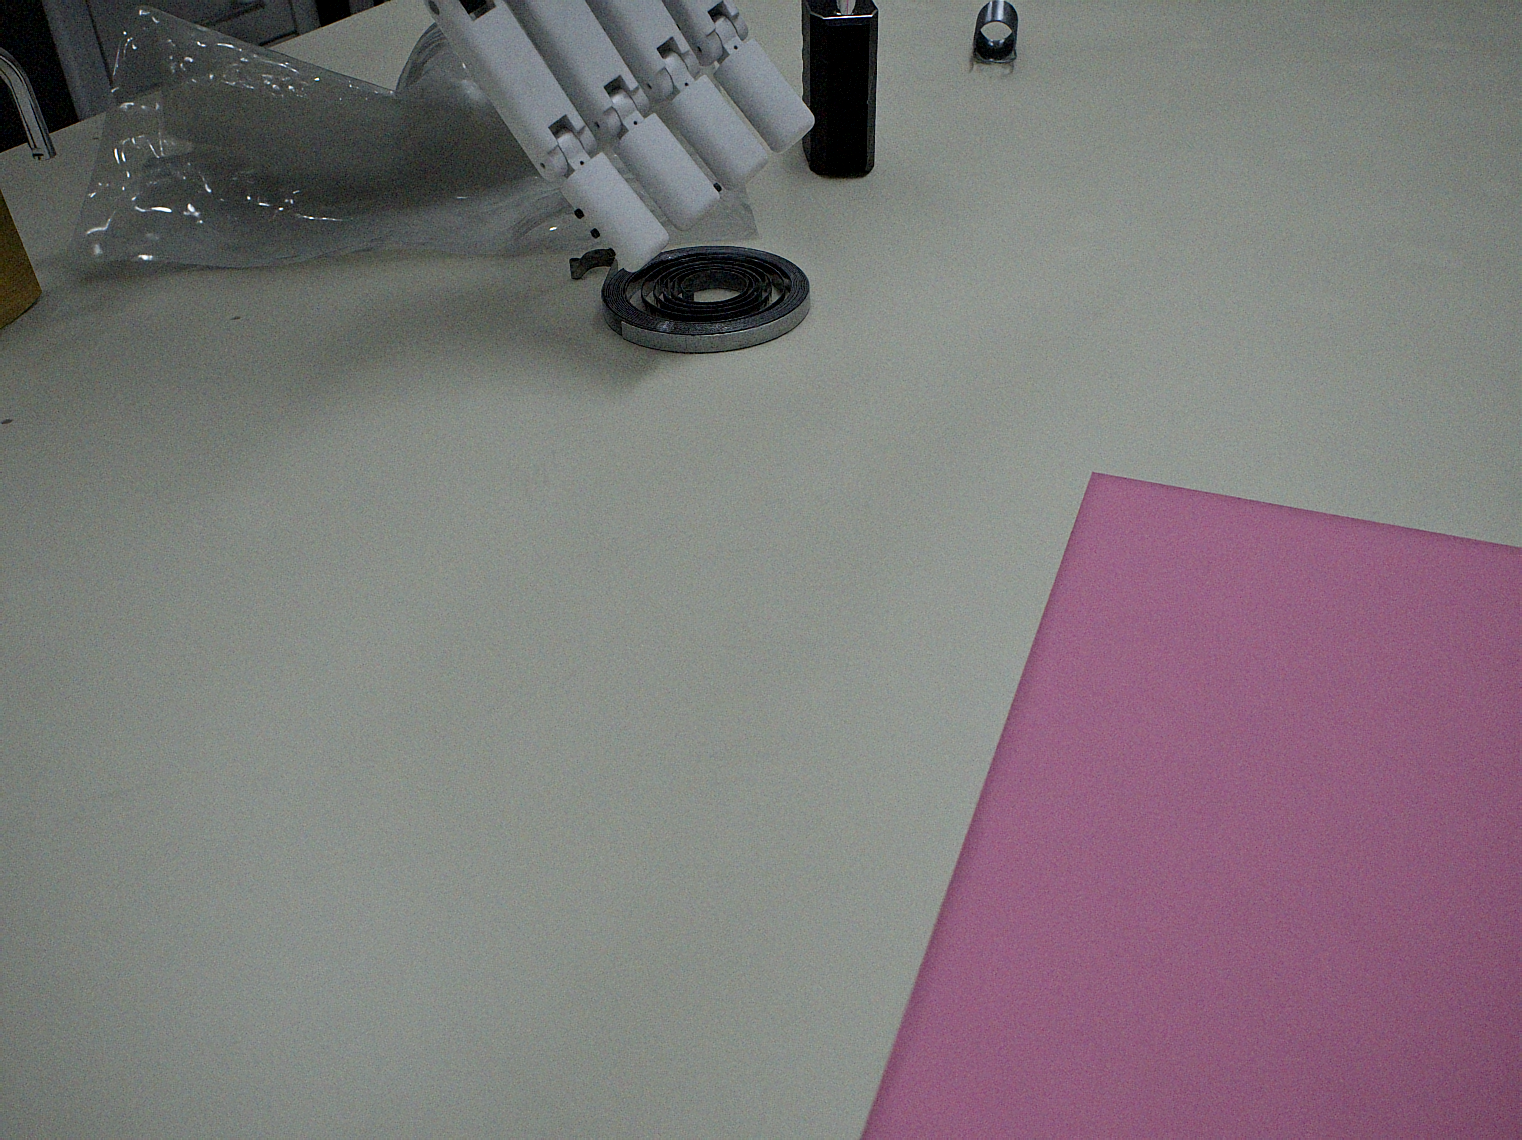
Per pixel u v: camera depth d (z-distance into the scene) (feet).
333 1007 0.662
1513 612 0.885
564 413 1.146
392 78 2.002
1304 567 0.932
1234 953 0.670
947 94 1.853
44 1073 0.636
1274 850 0.724
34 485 1.076
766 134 1.183
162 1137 0.607
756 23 2.201
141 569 0.975
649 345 1.239
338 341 1.275
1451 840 0.726
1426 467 1.035
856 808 0.760
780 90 1.170
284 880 0.730
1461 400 1.117
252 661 0.885
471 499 1.039
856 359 1.212
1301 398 1.129
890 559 0.957
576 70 1.086
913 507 1.011
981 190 1.548
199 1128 0.611
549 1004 0.659
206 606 0.936
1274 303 1.280
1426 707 0.813
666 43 1.140
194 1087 0.628
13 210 1.592
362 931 0.700
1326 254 1.370
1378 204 1.476
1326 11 2.152
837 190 1.563
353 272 1.409
